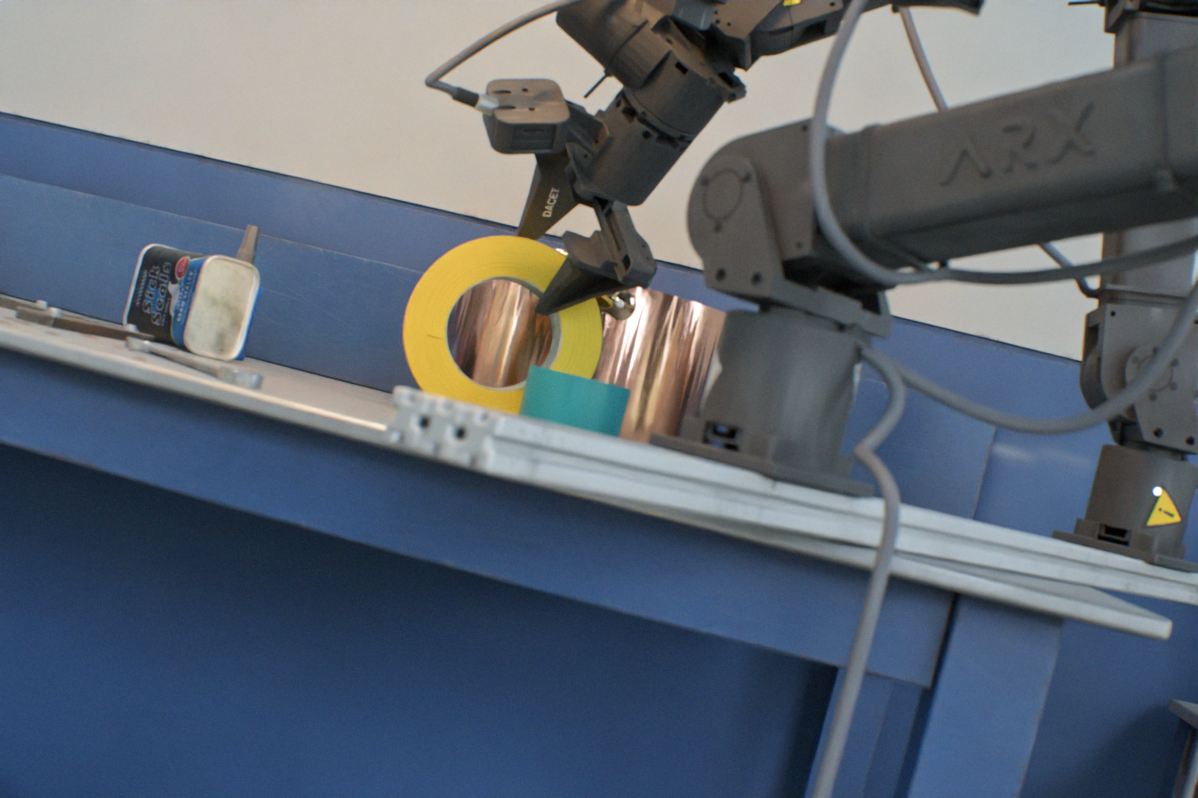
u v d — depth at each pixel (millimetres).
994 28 1417
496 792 1429
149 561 1477
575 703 1426
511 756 1430
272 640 1460
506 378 1109
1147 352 865
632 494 543
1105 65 1404
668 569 703
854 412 1381
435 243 1463
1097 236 1397
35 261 1473
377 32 1480
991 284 613
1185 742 1279
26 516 1493
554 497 711
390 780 1440
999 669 675
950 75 1419
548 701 1429
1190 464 877
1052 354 1398
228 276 1074
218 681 1463
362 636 1451
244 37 1495
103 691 1475
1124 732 1371
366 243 1470
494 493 714
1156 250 559
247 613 1464
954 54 1420
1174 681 1368
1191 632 1369
